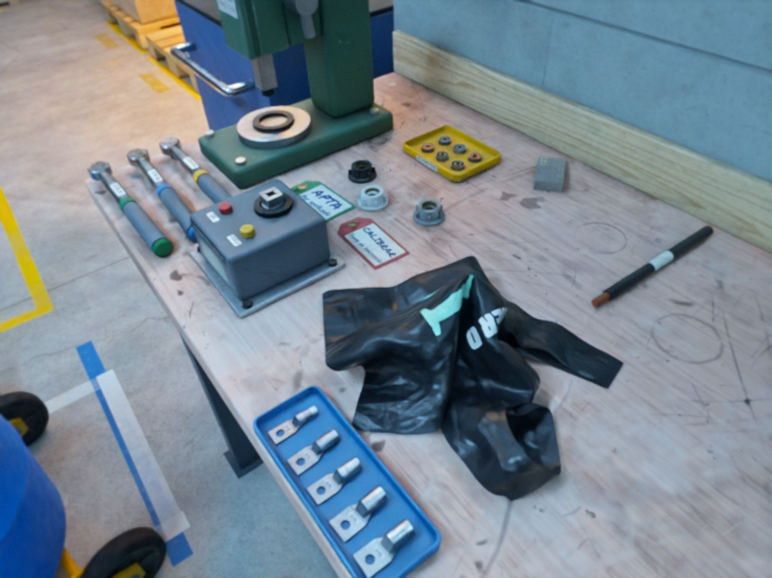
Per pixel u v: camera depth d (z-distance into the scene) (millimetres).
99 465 1501
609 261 712
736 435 526
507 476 474
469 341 557
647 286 676
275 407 556
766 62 635
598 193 821
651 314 642
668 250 701
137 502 1420
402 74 1157
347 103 944
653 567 445
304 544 1322
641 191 819
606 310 650
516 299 671
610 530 468
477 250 740
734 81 672
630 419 544
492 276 702
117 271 2088
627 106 800
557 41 846
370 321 653
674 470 504
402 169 896
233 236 663
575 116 854
